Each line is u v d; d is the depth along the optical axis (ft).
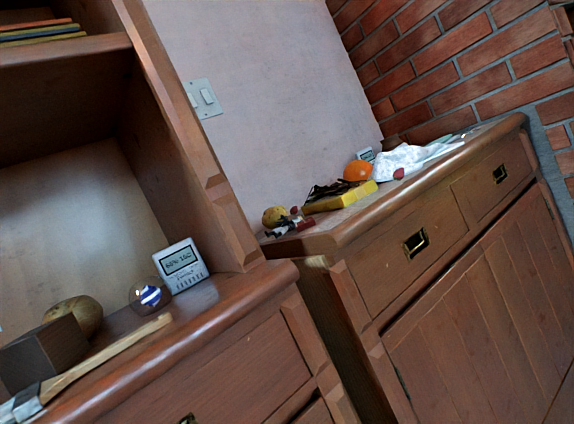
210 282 1.944
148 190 2.630
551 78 2.904
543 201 3.183
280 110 3.660
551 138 3.074
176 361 1.283
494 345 2.429
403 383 1.908
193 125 1.720
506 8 2.947
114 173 2.698
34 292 2.321
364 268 1.925
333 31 4.280
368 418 2.186
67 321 1.612
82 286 2.466
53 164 2.498
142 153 2.353
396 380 1.872
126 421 1.227
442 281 2.253
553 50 2.820
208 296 1.628
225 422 1.403
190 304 1.639
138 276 2.665
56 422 1.070
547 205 3.193
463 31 3.256
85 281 2.481
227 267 1.979
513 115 3.052
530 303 2.771
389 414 1.906
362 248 1.938
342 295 1.803
